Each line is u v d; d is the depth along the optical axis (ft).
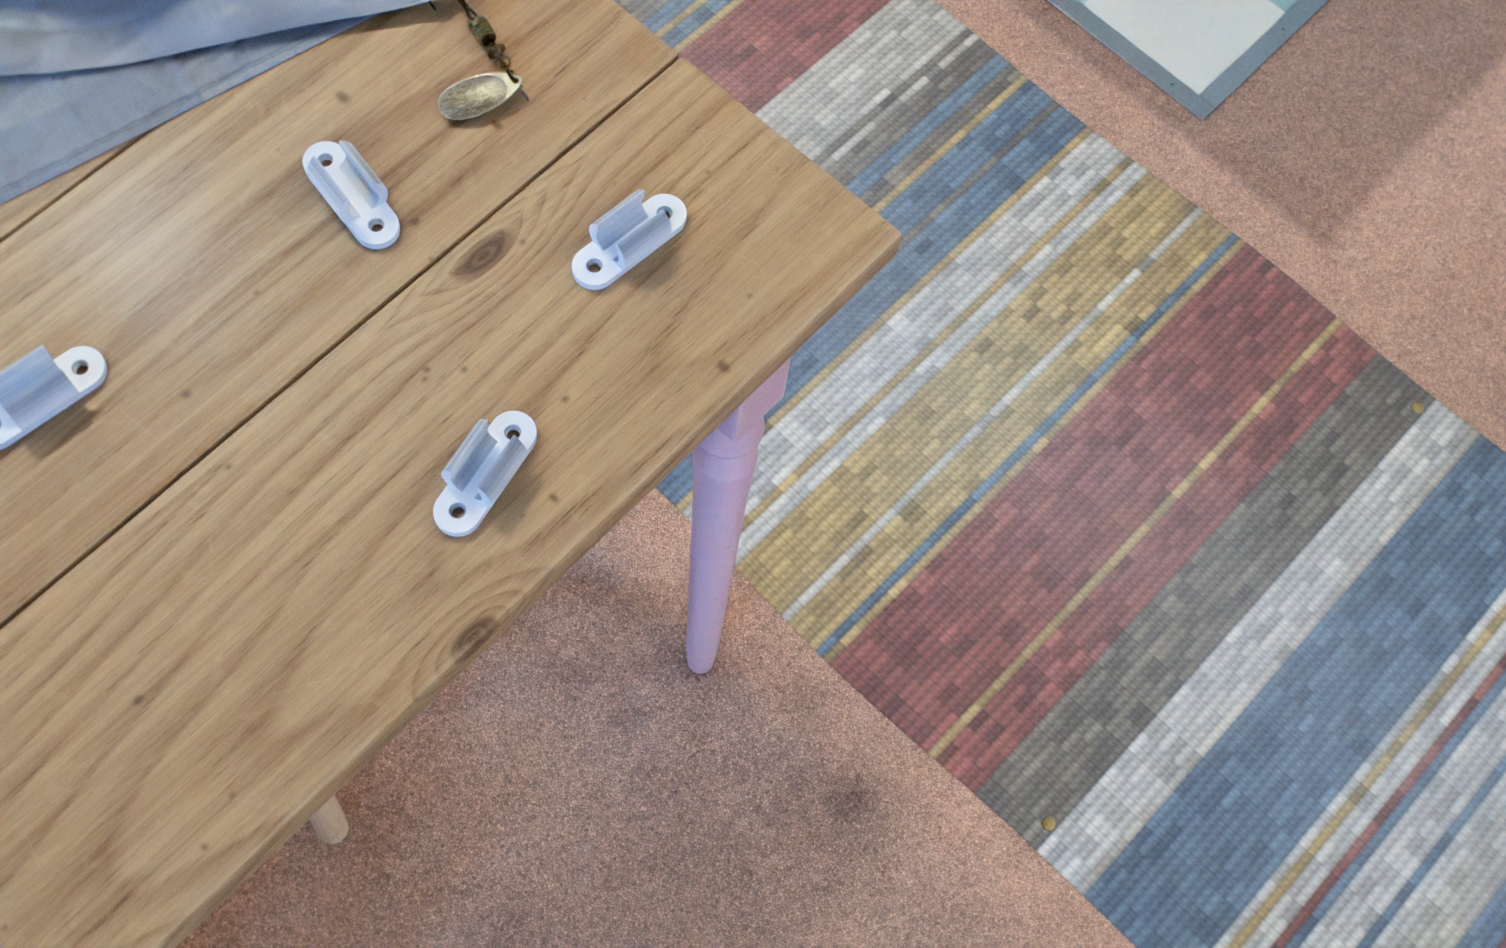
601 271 2.709
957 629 5.159
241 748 2.381
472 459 2.551
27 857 2.301
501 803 4.865
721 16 6.015
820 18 6.042
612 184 2.794
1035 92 5.979
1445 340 5.707
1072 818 4.951
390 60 2.861
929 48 6.024
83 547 2.482
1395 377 5.621
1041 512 5.335
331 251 2.707
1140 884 4.887
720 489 3.625
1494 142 6.052
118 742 2.372
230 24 2.825
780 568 5.198
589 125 2.839
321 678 2.429
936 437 5.412
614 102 2.860
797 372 5.471
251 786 2.360
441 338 2.659
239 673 2.423
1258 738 5.088
